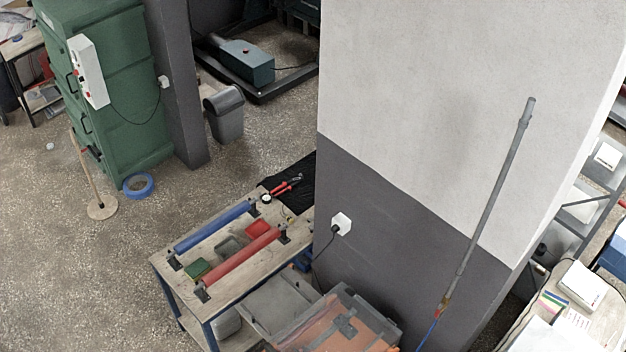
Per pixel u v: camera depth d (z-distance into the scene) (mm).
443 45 1272
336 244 2330
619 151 2371
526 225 1354
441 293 1866
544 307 2217
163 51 3300
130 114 3666
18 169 4102
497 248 1498
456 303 1820
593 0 873
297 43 5615
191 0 5341
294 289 2345
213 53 5456
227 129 4233
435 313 1815
